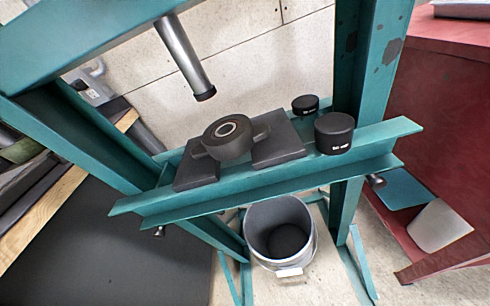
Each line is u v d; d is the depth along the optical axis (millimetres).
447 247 396
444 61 280
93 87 541
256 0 462
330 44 553
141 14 172
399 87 388
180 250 717
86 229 420
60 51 188
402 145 436
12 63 192
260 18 492
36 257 326
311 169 358
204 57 554
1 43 178
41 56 190
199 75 245
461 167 306
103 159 354
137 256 527
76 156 292
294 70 605
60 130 295
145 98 637
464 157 296
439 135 330
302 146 283
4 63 191
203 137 337
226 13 478
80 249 397
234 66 581
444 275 644
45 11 163
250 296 809
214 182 320
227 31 509
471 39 244
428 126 347
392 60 217
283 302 756
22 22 167
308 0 470
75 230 398
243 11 478
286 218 950
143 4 166
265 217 888
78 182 400
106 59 535
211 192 392
